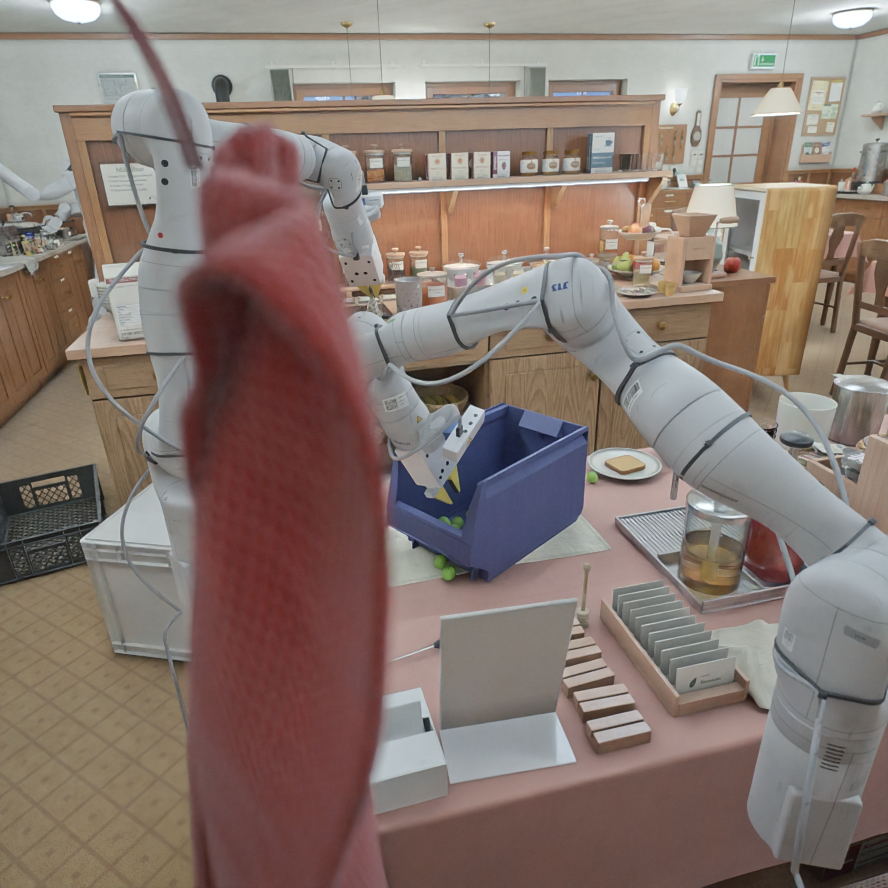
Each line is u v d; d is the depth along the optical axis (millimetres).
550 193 2941
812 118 7438
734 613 991
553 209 2989
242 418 122
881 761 866
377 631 106
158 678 1938
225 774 148
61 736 1751
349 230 1157
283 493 124
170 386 878
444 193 2833
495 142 2814
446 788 721
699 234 2629
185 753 1687
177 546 990
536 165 2750
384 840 696
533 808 734
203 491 131
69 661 2018
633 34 6612
